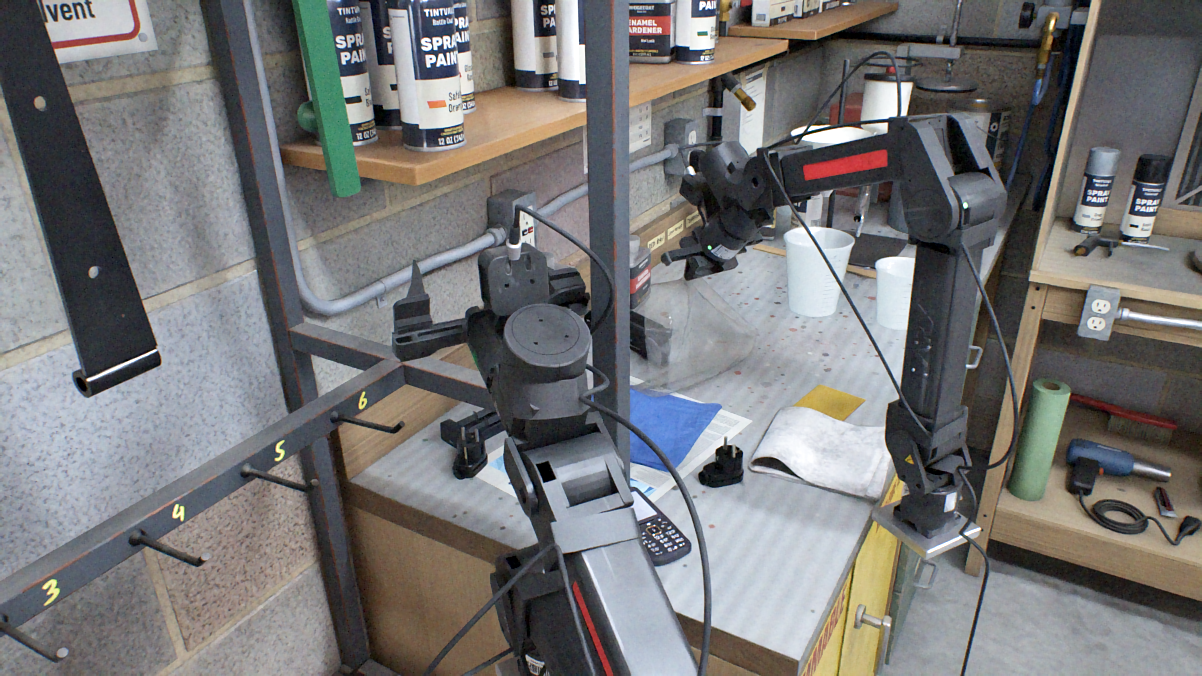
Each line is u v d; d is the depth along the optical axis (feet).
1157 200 6.258
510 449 2.007
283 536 3.409
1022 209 7.815
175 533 2.965
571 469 1.941
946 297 2.787
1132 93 6.470
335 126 2.101
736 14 6.181
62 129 1.577
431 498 3.453
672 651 1.759
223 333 2.960
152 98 2.561
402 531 3.512
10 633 1.797
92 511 2.679
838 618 3.977
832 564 3.066
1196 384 7.653
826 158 3.062
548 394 1.939
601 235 2.211
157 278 2.701
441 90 2.782
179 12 2.576
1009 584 7.136
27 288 2.368
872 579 4.767
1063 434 7.802
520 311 1.997
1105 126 6.644
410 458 3.715
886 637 4.415
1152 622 6.730
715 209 3.803
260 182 2.846
